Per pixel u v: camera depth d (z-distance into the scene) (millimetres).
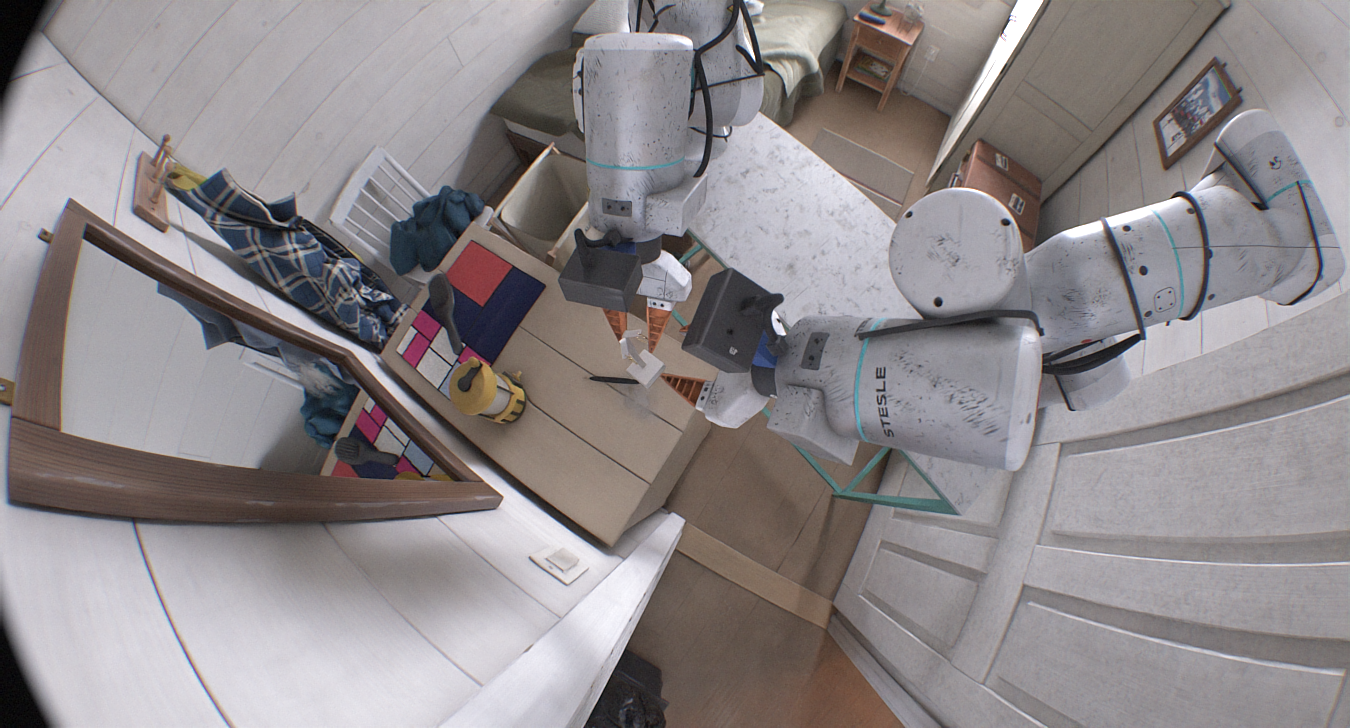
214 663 76
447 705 197
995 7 1523
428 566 348
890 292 920
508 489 771
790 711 1527
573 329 882
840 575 1701
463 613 317
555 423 831
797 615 1657
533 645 319
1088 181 1271
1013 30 1242
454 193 1501
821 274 929
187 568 101
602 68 292
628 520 784
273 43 638
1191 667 216
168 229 315
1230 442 307
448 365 857
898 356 265
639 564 779
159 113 360
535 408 838
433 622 274
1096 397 458
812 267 933
